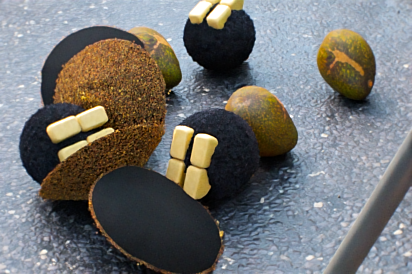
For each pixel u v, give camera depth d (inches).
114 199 42.98
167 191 45.00
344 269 36.64
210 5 57.09
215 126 45.79
